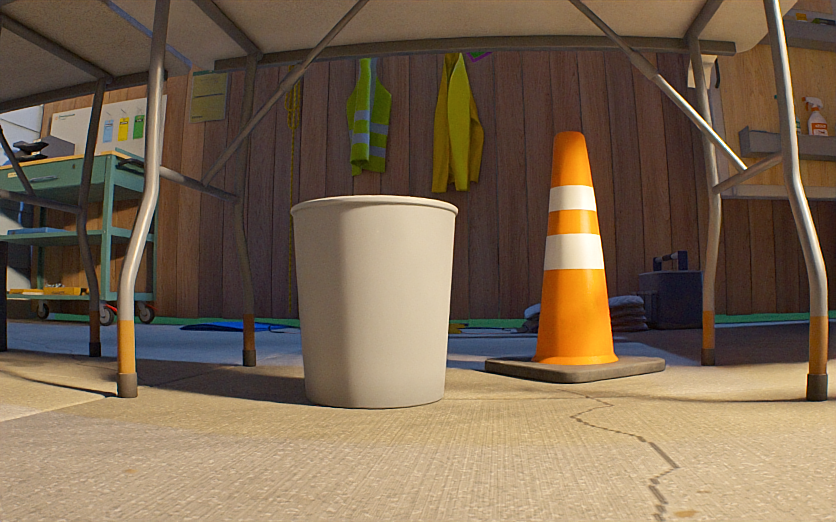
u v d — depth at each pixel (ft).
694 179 8.972
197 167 10.031
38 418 1.858
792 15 7.085
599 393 2.708
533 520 1.137
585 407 2.373
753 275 8.766
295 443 1.806
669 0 3.206
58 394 2.384
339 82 9.788
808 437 1.558
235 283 9.814
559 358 3.385
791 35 6.732
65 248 10.327
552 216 3.580
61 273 10.308
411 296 2.458
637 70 9.178
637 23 3.569
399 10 3.509
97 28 3.372
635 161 9.110
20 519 0.942
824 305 2.092
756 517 1.014
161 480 1.331
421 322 2.490
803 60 7.021
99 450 1.541
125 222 10.165
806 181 6.948
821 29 6.674
